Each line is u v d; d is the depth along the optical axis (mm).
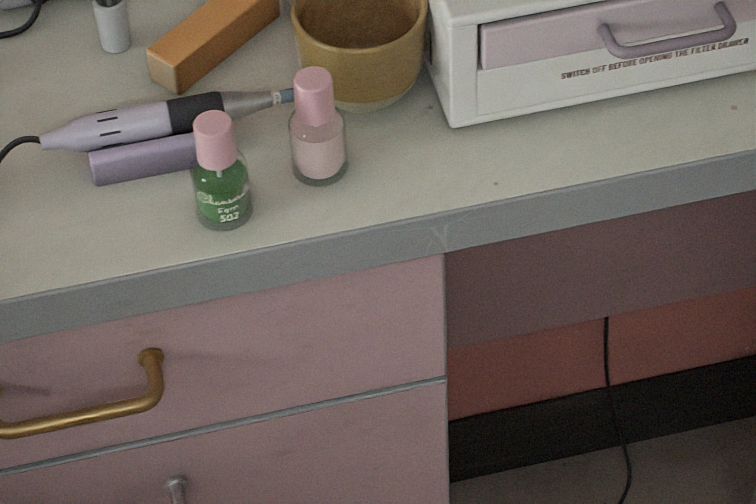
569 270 1697
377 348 1168
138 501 1220
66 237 1077
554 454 2009
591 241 1676
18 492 1185
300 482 1246
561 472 2007
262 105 1109
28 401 1127
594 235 1671
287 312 1125
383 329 1156
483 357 1878
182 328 1113
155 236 1075
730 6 1095
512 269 1678
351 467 1248
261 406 1181
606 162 1101
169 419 1169
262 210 1086
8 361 1098
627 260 1706
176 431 1179
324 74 1058
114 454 1181
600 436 2006
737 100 1132
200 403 1165
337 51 1082
